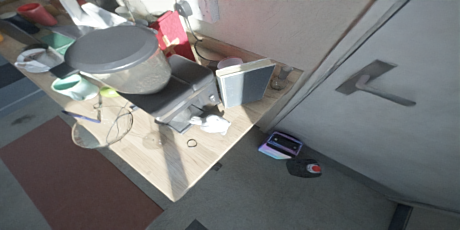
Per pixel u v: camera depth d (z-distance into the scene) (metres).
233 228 1.012
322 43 0.383
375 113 0.484
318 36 0.373
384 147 0.608
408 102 0.342
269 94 0.518
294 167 1.023
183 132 0.438
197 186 1.152
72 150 1.338
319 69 0.442
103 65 0.176
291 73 0.510
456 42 0.258
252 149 1.280
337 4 0.300
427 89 0.344
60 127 1.464
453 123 0.377
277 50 0.480
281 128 1.048
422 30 0.268
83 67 0.177
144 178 1.198
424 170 0.594
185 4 0.460
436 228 0.806
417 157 0.553
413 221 0.908
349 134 0.663
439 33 0.260
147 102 0.281
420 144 0.493
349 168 0.993
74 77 0.512
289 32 0.406
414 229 0.876
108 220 1.060
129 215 1.070
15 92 1.734
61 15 0.867
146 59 0.190
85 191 1.163
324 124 0.704
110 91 0.497
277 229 0.999
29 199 1.155
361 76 0.393
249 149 1.281
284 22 0.390
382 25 0.293
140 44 0.192
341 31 0.337
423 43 0.281
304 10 0.341
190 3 0.462
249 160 1.235
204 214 1.059
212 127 0.396
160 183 0.388
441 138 0.432
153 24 0.383
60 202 1.131
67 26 0.685
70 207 1.111
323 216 1.025
